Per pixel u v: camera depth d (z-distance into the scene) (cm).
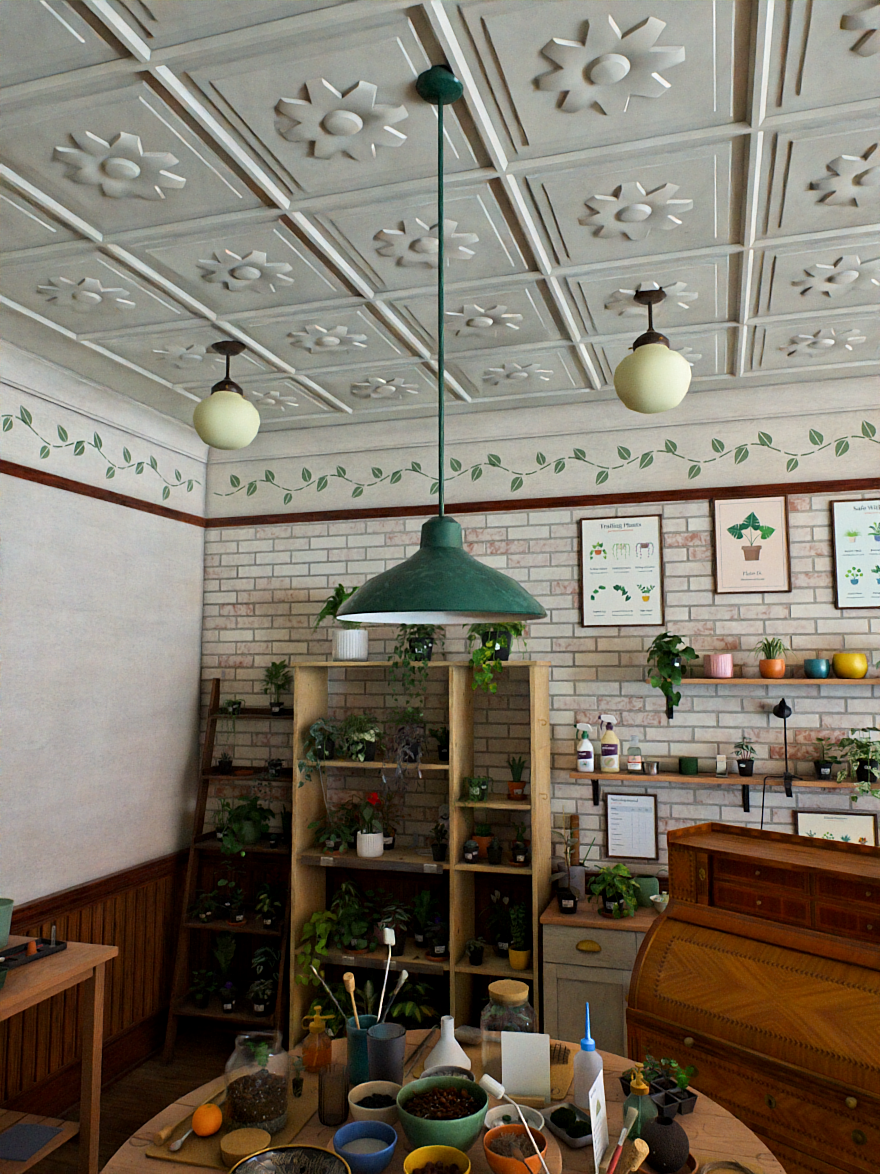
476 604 155.4
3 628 340.6
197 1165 166.4
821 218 241.0
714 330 322.2
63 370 361.1
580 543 413.5
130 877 403.9
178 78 184.2
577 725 395.3
